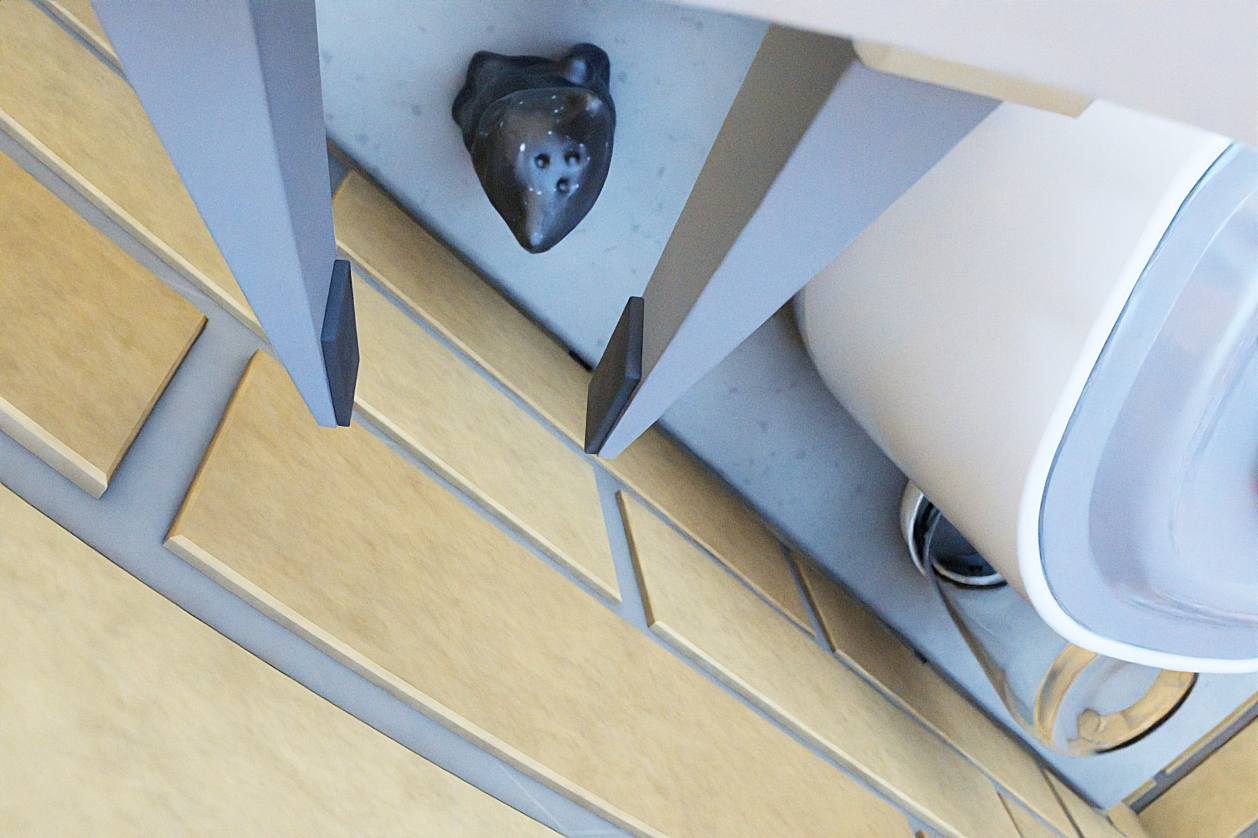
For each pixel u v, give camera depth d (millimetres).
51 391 129
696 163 334
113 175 189
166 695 110
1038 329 198
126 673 107
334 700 137
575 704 183
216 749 110
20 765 87
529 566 210
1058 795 488
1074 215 193
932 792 314
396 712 146
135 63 66
